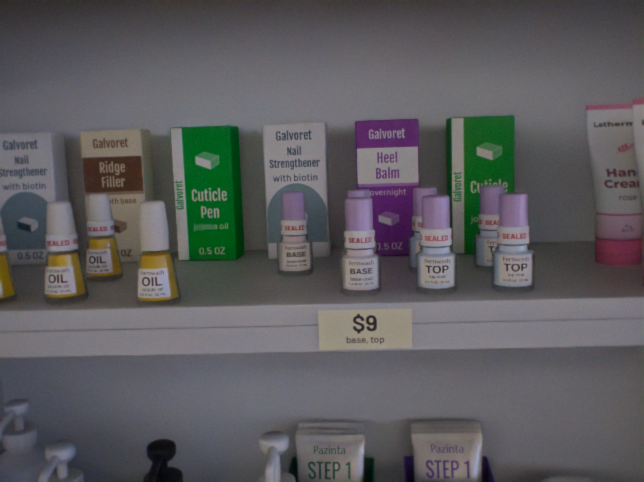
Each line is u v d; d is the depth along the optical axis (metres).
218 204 0.716
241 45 0.759
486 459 0.788
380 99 0.760
